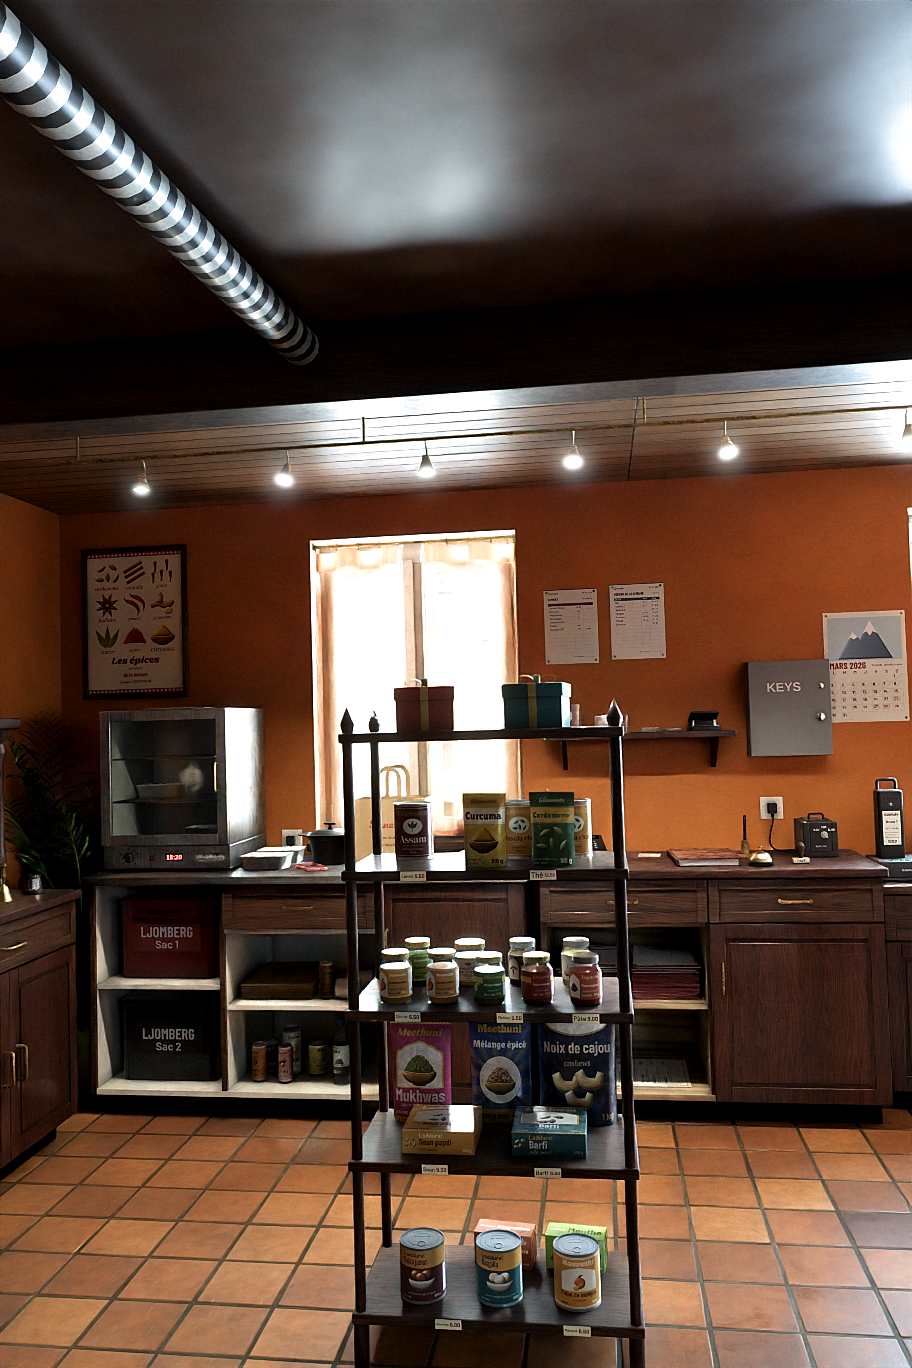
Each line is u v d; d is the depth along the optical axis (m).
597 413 3.256
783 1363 2.245
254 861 3.874
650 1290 2.547
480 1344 2.344
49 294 2.268
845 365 2.306
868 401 3.210
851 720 4.033
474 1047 2.503
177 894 3.988
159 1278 2.668
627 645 4.163
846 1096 3.490
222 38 1.446
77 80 1.530
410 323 2.438
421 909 3.654
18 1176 3.314
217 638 4.404
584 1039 2.455
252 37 1.446
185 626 4.405
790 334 2.317
